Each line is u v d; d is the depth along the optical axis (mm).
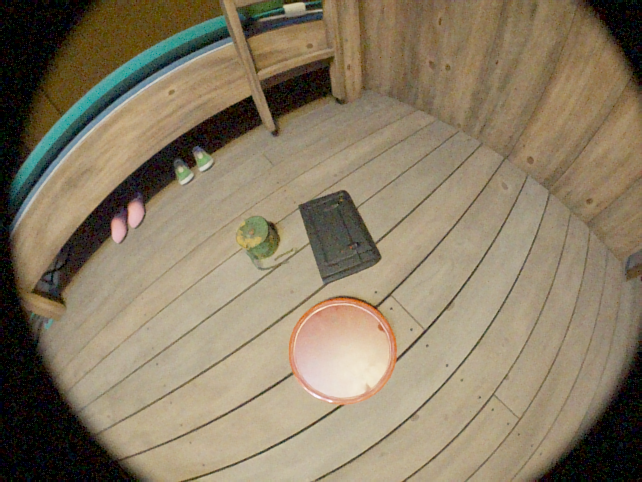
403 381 298
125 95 347
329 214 444
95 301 410
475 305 357
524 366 257
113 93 324
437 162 601
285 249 482
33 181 206
